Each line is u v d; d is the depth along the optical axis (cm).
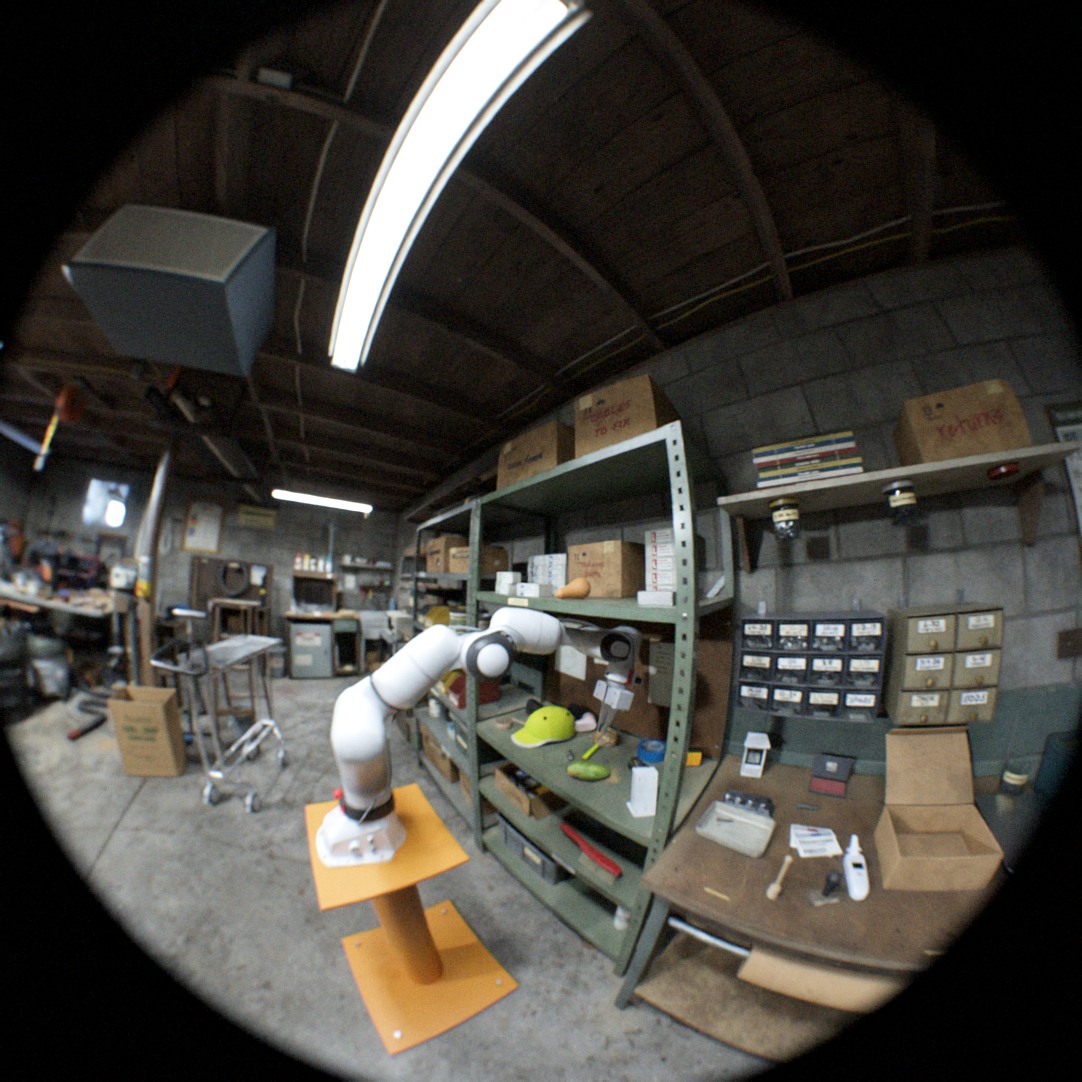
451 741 136.4
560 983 28.8
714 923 20.6
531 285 93.6
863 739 41.4
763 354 77.2
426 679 52.5
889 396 45.0
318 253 61.0
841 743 46.0
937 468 25.8
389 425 194.3
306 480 279.5
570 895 63.4
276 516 311.0
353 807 37.8
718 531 89.5
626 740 95.7
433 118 17.1
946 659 23.8
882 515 48.9
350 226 55.1
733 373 86.7
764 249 57.4
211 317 35.0
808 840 27.0
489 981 28.1
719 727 75.1
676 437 57.7
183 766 65.0
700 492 95.7
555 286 94.0
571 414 153.6
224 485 256.5
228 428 110.9
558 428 101.3
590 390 144.9
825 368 60.5
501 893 70.2
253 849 48.9
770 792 47.0
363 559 388.6
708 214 53.2
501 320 112.8
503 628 64.7
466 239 70.8
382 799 41.6
